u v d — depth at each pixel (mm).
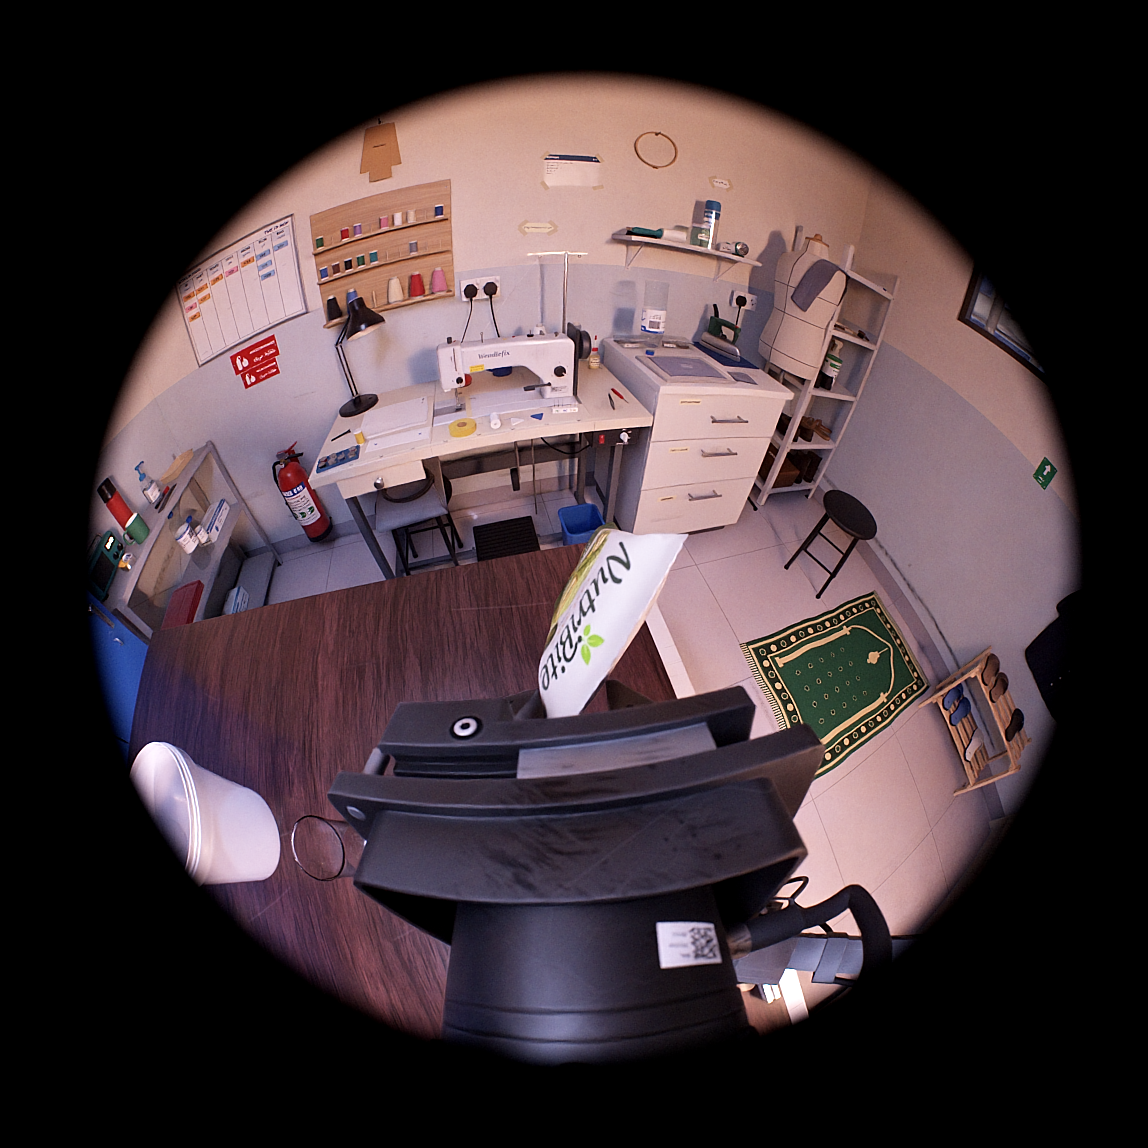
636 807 56
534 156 666
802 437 1761
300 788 359
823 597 1641
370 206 632
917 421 1226
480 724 77
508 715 83
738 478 1532
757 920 51
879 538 1687
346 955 207
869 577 1746
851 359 1501
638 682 519
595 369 1347
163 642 438
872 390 1446
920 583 1429
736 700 73
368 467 925
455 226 831
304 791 358
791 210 911
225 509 1156
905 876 706
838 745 1158
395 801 55
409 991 193
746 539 1859
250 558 1482
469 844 50
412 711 82
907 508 1444
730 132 593
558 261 1059
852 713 1243
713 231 936
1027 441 618
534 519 1862
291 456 1188
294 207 488
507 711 83
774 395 1171
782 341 1187
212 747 349
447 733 74
